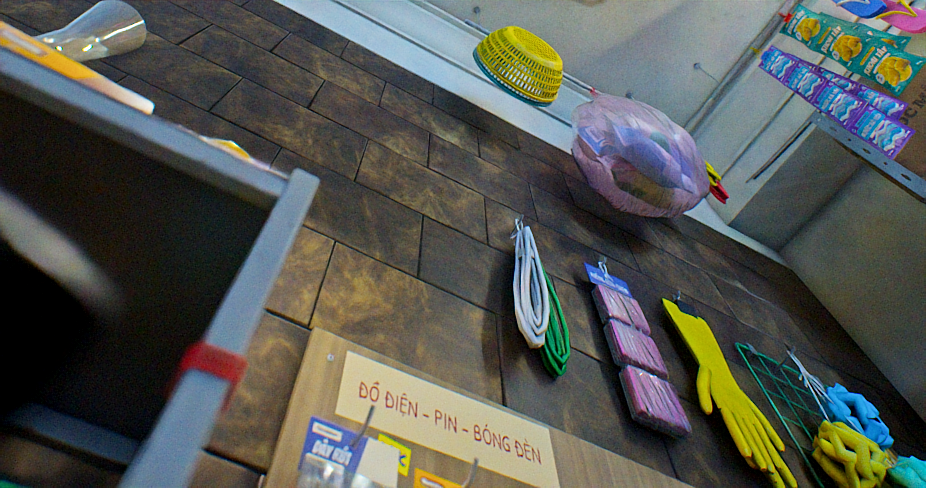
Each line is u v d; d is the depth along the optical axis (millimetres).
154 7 1057
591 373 784
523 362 731
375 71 1354
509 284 870
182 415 193
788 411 971
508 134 1451
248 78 1007
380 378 571
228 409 486
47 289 60
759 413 869
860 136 1198
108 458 392
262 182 325
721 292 1270
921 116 1279
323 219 774
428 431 547
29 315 56
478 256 893
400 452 513
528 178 1269
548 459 592
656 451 717
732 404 830
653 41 1852
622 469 634
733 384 875
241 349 226
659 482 646
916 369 1293
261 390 516
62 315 59
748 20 1828
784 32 1580
